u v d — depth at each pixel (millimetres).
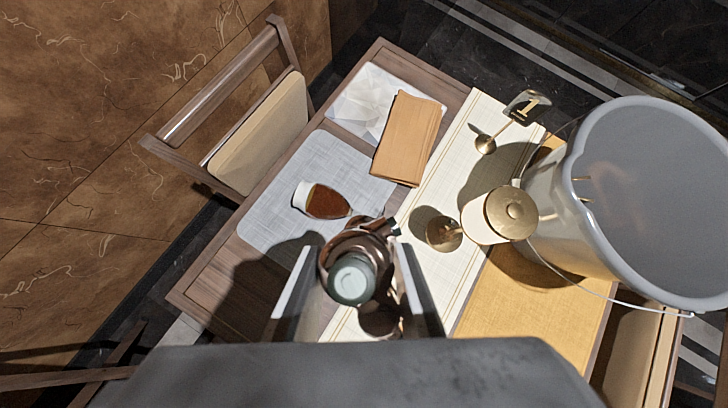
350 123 609
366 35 1172
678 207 435
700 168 406
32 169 560
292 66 593
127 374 791
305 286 86
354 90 634
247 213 532
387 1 979
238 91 966
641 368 502
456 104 652
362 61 662
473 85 1607
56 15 467
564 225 371
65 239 707
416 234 552
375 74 652
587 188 559
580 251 366
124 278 986
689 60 1497
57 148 578
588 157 509
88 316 933
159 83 696
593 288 554
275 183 554
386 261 96
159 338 1103
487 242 366
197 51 739
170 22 637
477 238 370
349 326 492
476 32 1728
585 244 350
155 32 620
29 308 724
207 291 489
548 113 1600
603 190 535
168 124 439
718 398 431
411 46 1328
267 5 863
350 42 1264
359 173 577
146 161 792
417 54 1635
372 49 675
